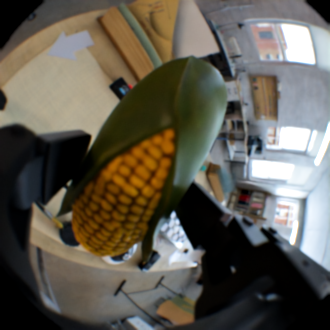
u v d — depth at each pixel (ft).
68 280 1.972
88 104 0.812
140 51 0.828
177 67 0.165
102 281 3.221
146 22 0.693
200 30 0.839
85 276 2.662
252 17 3.157
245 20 3.681
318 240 4.650
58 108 0.619
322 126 5.254
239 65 6.781
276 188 14.580
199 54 1.076
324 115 4.566
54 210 0.632
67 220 0.716
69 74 0.608
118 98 1.011
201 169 2.350
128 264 1.215
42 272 0.590
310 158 8.041
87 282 2.628
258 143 10.389
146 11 0.585
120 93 0.951
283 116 7.623
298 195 12.586
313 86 4.005
